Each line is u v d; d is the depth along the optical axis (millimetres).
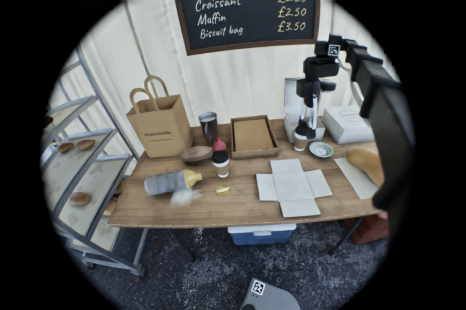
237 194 590
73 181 668
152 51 778
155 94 937
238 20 638
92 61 774
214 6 602
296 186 583
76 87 875
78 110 687
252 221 512
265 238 1032
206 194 606
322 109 976
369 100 175
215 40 695
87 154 817
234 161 714
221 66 818
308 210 505
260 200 562
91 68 802
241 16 627
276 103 974
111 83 864
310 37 670
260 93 931
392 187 92
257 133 786
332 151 658
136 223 547
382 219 766
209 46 712
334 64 420
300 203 531
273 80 880
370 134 679
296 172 629
